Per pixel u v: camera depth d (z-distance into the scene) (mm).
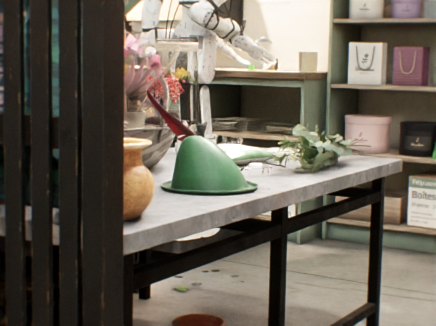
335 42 4561
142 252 3431
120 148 1557
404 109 4755
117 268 1578
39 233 1620
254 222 2317
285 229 2291
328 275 3890
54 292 2990
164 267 1819
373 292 2930
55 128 1590
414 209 4428
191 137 2163
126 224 1714
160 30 4424
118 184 1561
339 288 3674
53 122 1592
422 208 4403
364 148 4539
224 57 5379
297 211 4513
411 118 4739
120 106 1548
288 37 5136
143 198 1725
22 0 1598
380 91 4817
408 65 4449
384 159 2902
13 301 1673
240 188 2140
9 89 1625
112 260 1563
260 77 4523
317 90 4559
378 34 4792
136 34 5664
